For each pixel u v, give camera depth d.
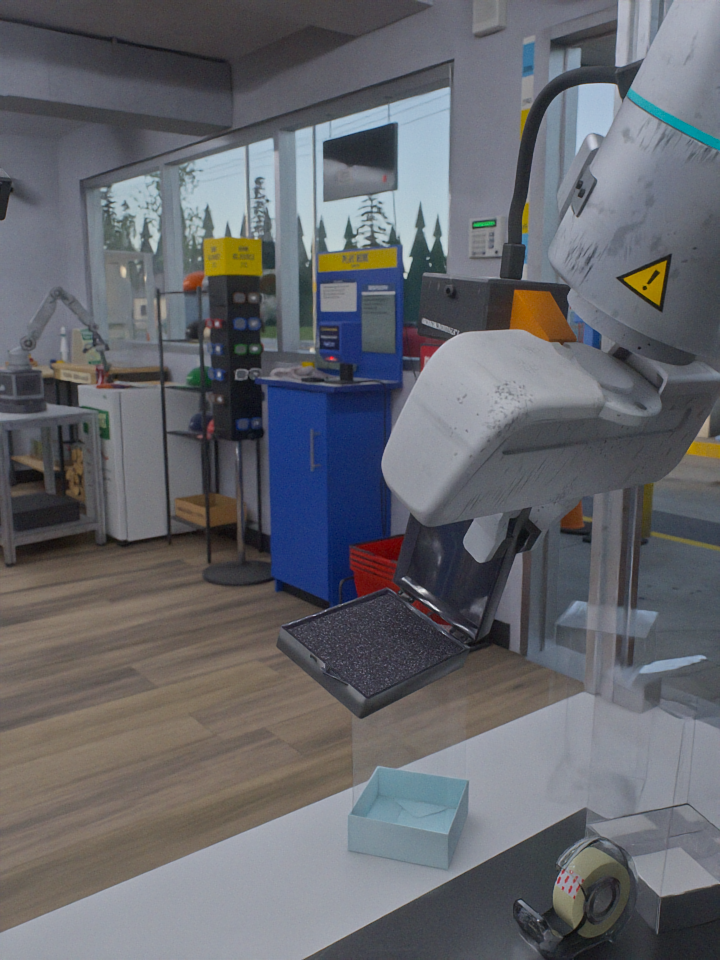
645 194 0.327
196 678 3.000
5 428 4.196
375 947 0.616
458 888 0.679
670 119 0.316
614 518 0.972
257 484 4.485
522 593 3.159
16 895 1.886
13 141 6.044
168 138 4.877
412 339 3.899
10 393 4.406
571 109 2.883
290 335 4.279
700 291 0.331
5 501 4.241
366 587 3.346
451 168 3.219
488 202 3.064
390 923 0.640
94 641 3.338
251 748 2.518
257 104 4.134
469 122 3.089
